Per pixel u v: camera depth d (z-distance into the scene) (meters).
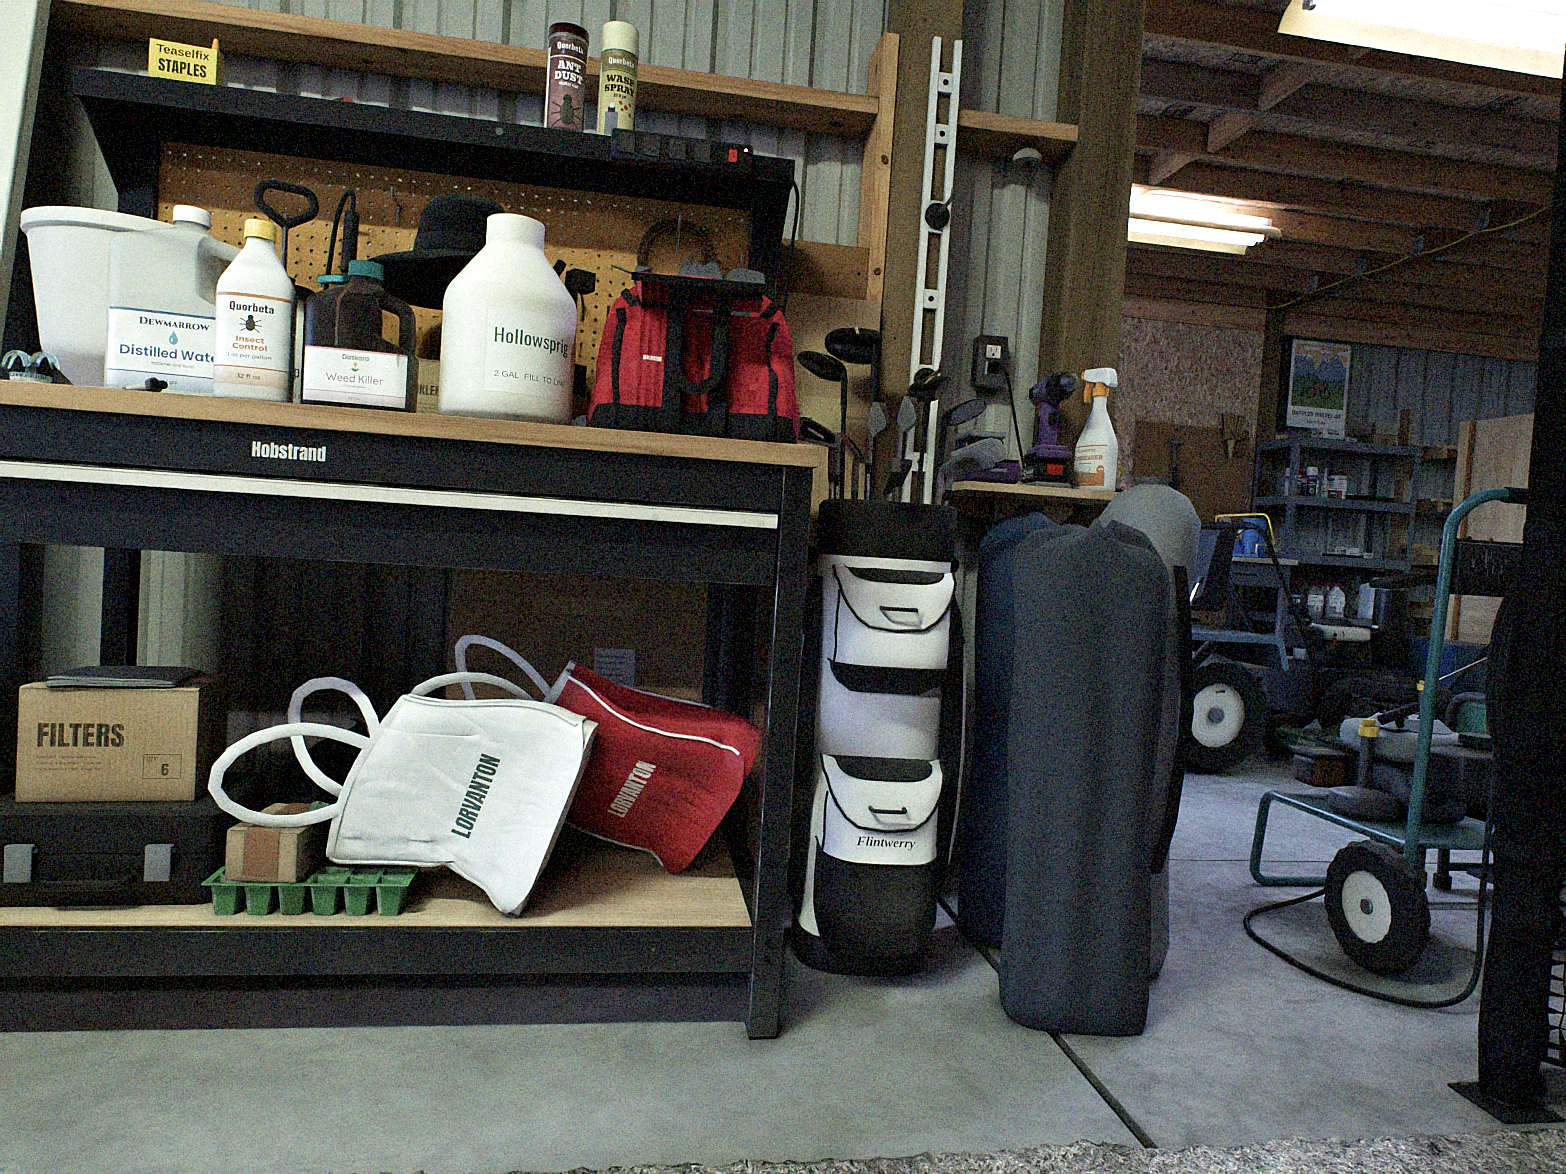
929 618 1.651
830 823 1.656
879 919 1.607
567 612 1.968
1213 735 3.712
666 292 1.470
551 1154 1.189
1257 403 6.813
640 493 1.431
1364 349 7.080
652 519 1.408
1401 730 2.116
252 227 1.357
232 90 1.681
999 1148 1.259
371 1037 1.432
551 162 1.923
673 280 1.432
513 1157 1.179
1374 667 4.689
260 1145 1.171
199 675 1.605
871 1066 1.441
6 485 1.299
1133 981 1.583
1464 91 3.945
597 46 2.205
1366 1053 1.578
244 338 1.350
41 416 1.302
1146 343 6.662
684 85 2.103
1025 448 2.408
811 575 2.142
